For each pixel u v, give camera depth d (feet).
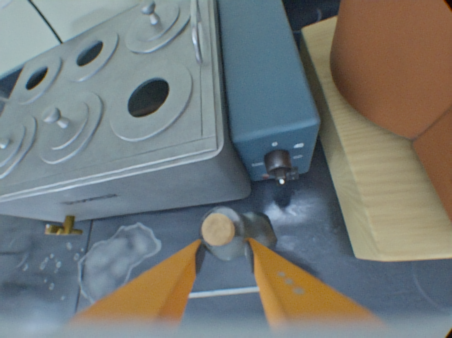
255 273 0.330
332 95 0.647
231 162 0.524
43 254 1.108
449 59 0.312
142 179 0.545
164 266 0.273
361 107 0.526
